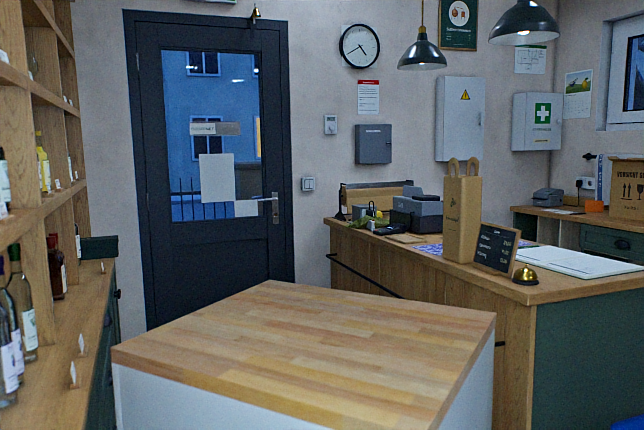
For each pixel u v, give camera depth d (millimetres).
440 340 1163
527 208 3589
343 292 1551
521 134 3642
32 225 1270
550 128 3674
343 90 3212
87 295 1936
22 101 1349
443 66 2699
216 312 1387
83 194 2670
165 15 2777
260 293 1557
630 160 2973
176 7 2790
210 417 1024
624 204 3059
